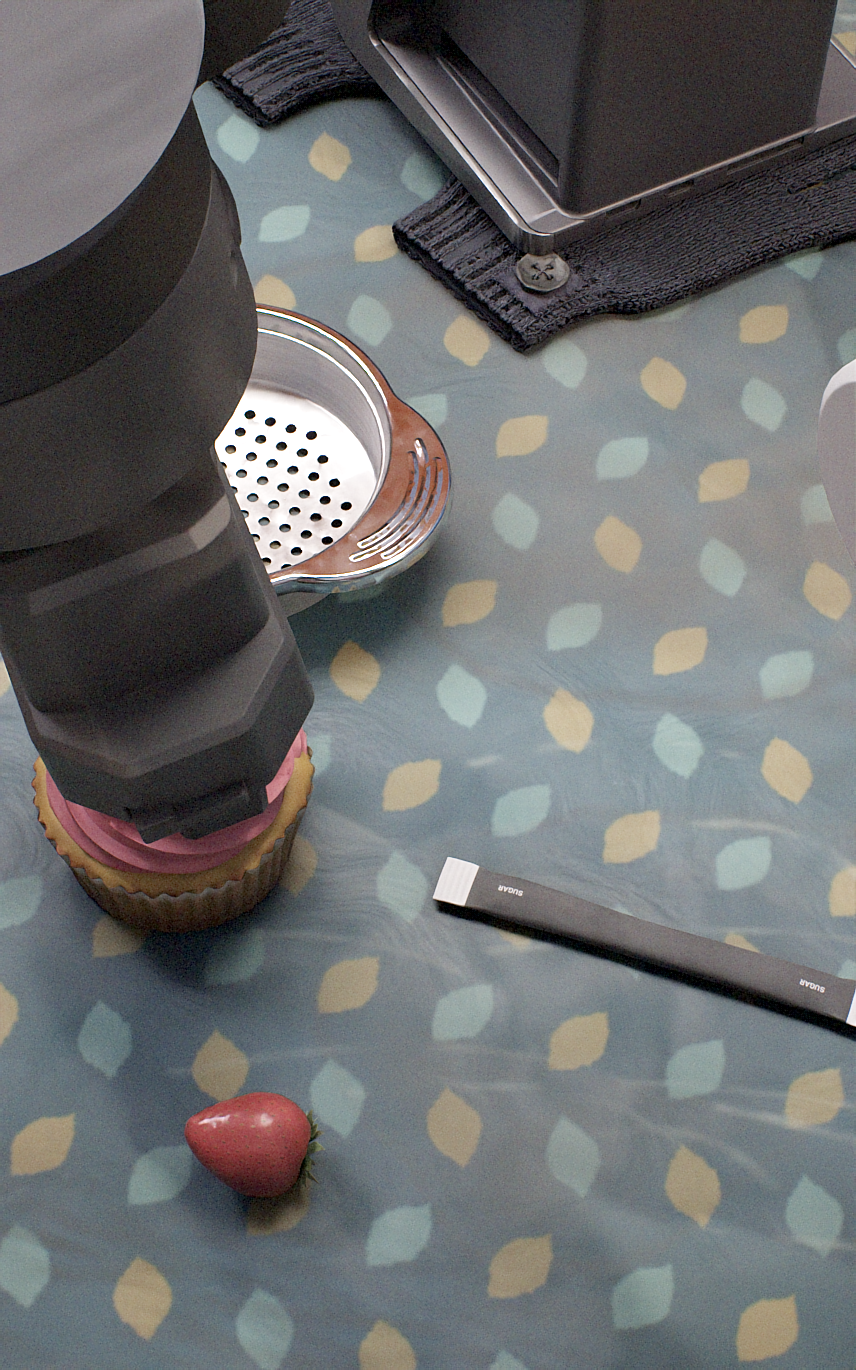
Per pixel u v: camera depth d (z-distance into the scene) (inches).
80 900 25.85
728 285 30.43
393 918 25.83
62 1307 23.60
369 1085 24.85
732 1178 24.43
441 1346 23.49
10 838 26.21
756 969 25.29
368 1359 23.40
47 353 17.38
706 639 27.72
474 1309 23.68
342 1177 24.34
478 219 30.45
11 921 25.71
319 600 27.64
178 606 20.16
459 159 30.33
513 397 29.44
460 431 29.16
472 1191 24.30
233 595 20.38
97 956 25.52
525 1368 23.39
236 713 20.63
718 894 26.06
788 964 25.35
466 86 30.76
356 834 26.33
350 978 25.46
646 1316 23.68
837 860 26.30
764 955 25.42
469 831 26.38
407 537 26.85
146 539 19.68
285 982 25.42
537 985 25.47
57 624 19.80
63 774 21.06
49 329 17.23
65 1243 23.93
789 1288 23.86
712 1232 24.13
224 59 17.89
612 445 29.10
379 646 27.57
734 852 26.32
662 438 29.17
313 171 31.25
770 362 29.81
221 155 31.36
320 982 25.43
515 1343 23.52
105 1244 23.93
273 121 31.59
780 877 26.18
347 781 26.67
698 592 28.05
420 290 30.27
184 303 18.13
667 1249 24.03
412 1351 23.45
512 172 30.14
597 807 26.57
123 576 19.66
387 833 26.35
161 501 19.83
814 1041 25.21
